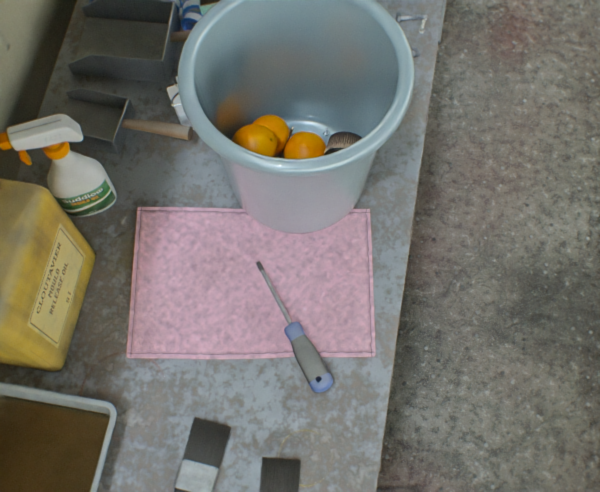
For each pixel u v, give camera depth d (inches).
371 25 37.43
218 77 39.65
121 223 44.61
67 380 41.26
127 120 45.36
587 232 79.61
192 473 38.70
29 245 34.60
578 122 84.40
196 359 41.51
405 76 35.16
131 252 43.92
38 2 49.46
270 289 42.26
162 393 40.88
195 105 34.82
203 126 34.34
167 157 46.14
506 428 72.48
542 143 83.56
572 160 82.71
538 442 71.95
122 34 49.38
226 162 38.04
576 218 80.21
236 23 38.30
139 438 40.04
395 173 45.38
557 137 83.79
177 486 38.53
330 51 41.02
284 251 43.55
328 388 40.00
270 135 41.82
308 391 40.73
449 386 74.06
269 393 40.74
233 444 39.81
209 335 41.84
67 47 49.25
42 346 37.73
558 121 84.51
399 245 43.68
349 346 41.42
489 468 71.19
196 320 42.17
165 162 46.02
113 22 49.74
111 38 49.28
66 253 38.79
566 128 84.17
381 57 38.01
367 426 39.98
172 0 48.56
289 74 43.19
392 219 44.29
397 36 36.08
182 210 44.61
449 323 76.37
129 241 44.17
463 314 76.68
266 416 40.30
